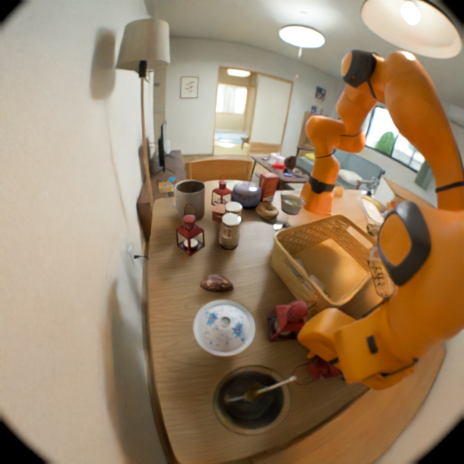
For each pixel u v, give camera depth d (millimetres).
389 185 1147
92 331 334
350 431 197
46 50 101
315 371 206
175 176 1530
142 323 817
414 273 103
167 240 488
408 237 117
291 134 3848
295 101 3332
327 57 2031
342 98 384
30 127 157
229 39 2110
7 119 89
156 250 452
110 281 558
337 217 521
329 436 206
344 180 2155
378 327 121
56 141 260
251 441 128
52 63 143
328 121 502
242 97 5297
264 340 289
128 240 892
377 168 1935
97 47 301
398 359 85
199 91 2746
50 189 258
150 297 338
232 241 459
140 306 880
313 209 688
